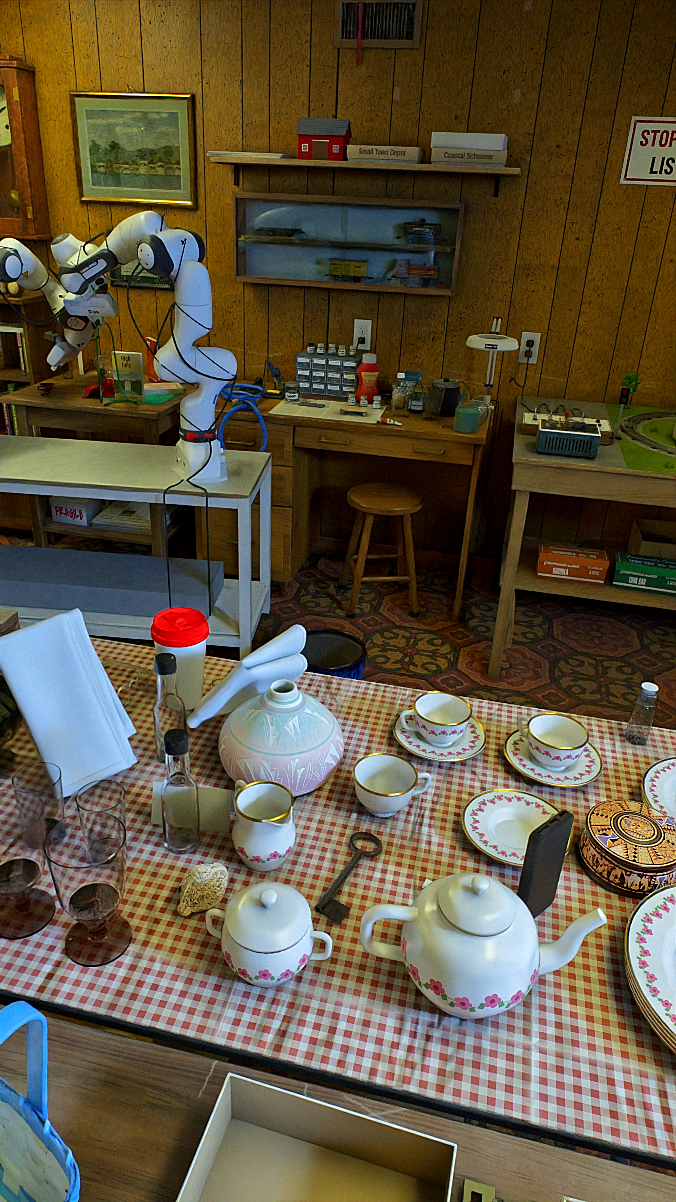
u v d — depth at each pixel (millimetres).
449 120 2809
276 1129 709
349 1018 814
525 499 2478
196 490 2454
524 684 2762
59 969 851
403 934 825
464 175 2875
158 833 1034
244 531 2498
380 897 955
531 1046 795
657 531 3259
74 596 2757
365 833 1038
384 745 1218
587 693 2727
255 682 1145
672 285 2882
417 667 2832
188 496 2462
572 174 2799
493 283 3013
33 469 2567
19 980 837
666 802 1089
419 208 2944
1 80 2963
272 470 2986
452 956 766
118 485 2466
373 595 3324
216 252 3190
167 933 897
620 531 3327
